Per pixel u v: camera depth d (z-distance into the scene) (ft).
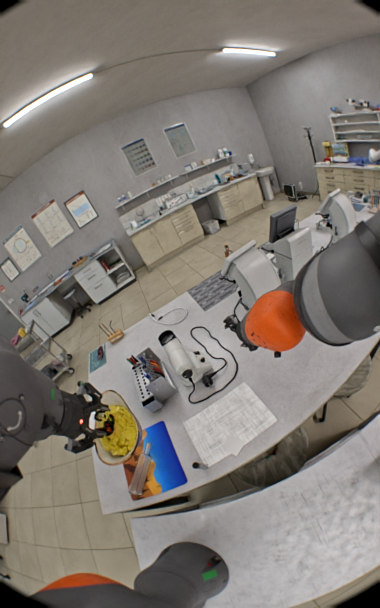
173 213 11.069
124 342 3.819
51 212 9.631
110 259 12.522
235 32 2.805
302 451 1.808
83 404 0.902
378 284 0.454
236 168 12.799
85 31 1.364
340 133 6.889
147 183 11.262
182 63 4.843
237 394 2.151
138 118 8.867
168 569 0.512
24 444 0.306
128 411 1.230
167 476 1.614
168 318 3.842
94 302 12.622
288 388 1.931
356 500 0.699
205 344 2.976
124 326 8.839
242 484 2.740
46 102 3.615
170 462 1.747
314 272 0.689
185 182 12.120
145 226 10.687
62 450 4.587
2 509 2.304
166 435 2.045
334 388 1.653
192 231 12.056
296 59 4.837
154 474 1.667
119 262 11.781
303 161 10.926
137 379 2.613
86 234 11.243
